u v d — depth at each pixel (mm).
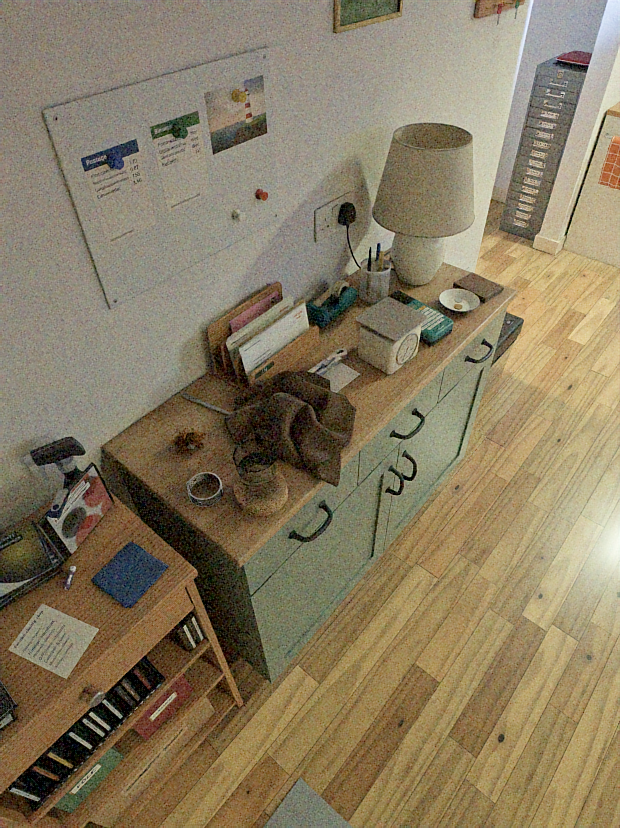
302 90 1089
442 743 1467
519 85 3292
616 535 1910
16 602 900
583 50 2965
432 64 1392
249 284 1247
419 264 1433
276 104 1054
